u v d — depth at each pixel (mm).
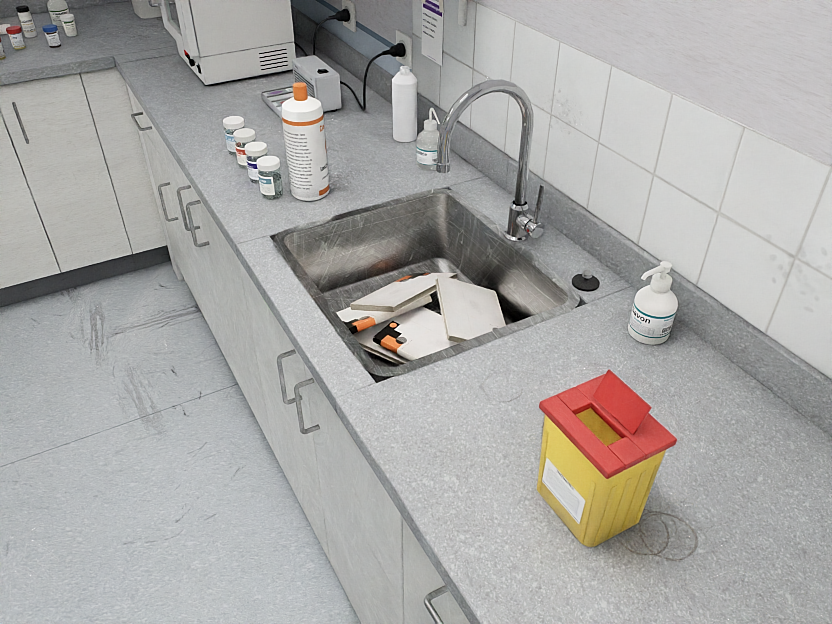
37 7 2788
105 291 2889
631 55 1254
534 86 1506
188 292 2885
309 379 1349
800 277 1080
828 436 1107
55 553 1959
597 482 864
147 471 2179
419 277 1686
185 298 2854
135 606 1840
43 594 1865
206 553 1960
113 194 2711
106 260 2843
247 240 1536
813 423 1128
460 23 1665
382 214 1657
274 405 1824
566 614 881
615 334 1296
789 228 1071
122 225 2796
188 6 2051
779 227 1086
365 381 1199
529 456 1075
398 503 1030
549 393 1179
